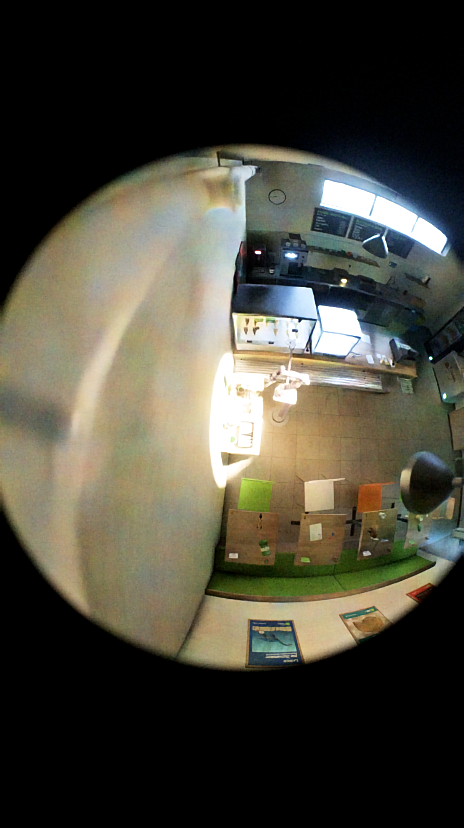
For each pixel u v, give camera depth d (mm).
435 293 2372
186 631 743
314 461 2688
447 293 2161
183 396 894
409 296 2713
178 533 858
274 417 2846
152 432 624
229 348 2090
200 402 1183
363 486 2094
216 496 1942
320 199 1601
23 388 61
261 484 2219
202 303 1006
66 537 85
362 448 2685
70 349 95
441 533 1875
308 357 2260
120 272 124
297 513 2450
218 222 984
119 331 170
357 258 2392
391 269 2417
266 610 1181
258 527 1803
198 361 1070
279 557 1881
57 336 82
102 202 85
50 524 70
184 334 823
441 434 2574
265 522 1817
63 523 86
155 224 144
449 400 2612
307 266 2870
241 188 240
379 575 1418
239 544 1747
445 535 1826
